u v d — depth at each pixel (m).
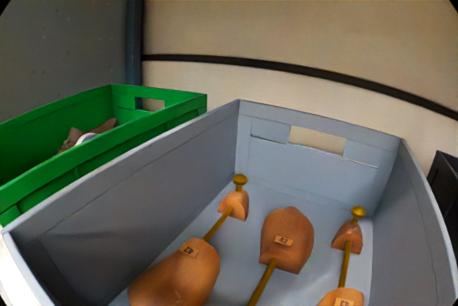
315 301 0.237
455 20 0.277
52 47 0.438
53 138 0.428
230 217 0.379
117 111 0.573
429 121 0.422
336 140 0.565
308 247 0.299
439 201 0.241
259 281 0.269
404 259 0.179
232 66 0.615
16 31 0.315
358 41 0.444
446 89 0.368
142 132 0.314
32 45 0.378
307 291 0.252
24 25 0.330
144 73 0.756
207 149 0.352
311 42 0.498
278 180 0.439
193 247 0.270
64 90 0.521
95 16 0.523
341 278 0.242
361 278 0.260
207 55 0.643
